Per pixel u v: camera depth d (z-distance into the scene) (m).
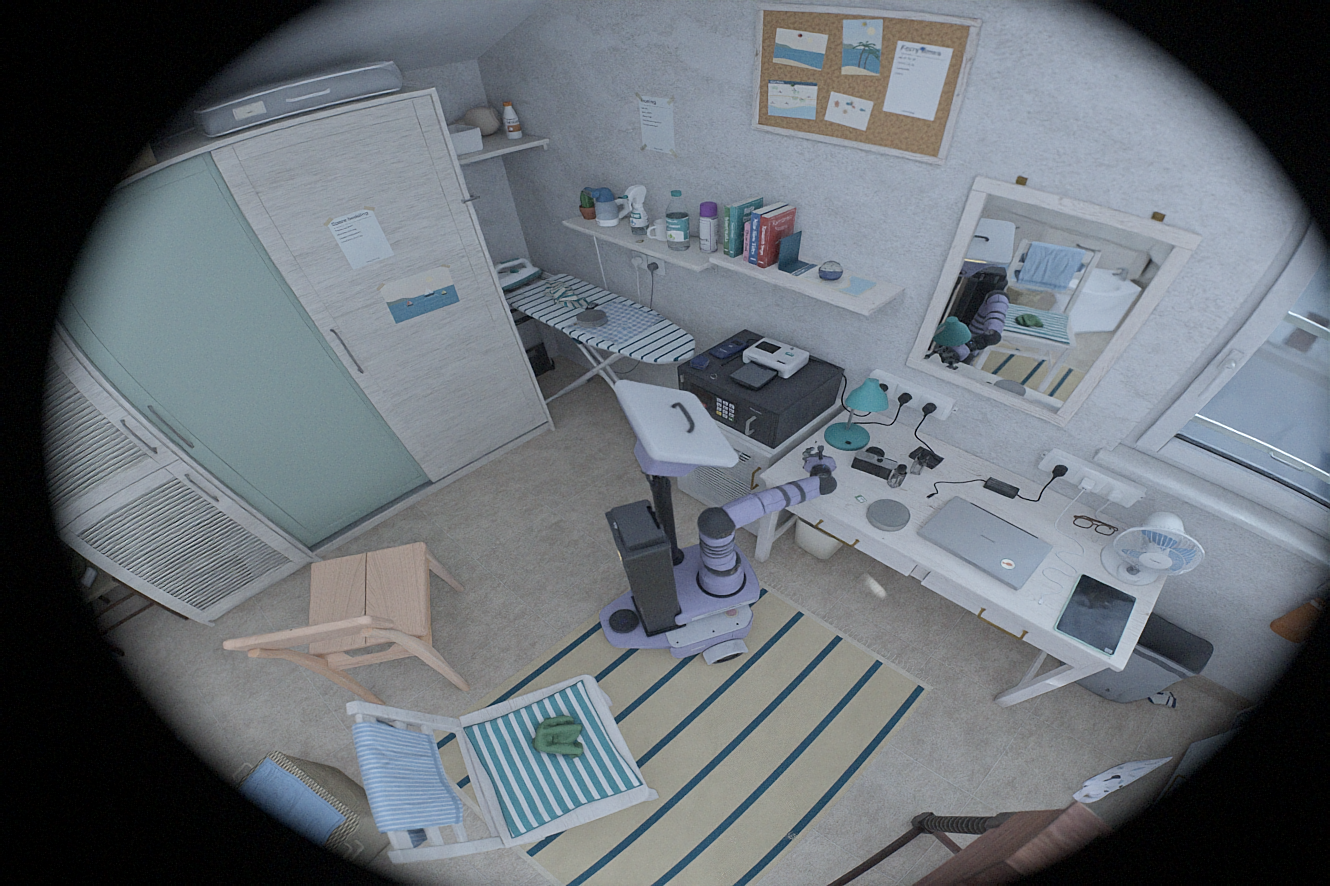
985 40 1.013
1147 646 1.794
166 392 1.525
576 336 2.202
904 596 2.190
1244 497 1.345
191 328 1.484
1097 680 1.784
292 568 2.194
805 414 1.880
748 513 1.397
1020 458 1.727
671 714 1.844
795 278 1.628
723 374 1.869
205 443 1.708
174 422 1.586
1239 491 1.344
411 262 1.861
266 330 1.661
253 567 2.191
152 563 1.703
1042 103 1.038
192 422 1.638
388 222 1.716
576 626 2.107
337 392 1.981
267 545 2.041
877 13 1.088
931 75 1.126
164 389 1.516
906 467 1.653
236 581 2.075
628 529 1.328
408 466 2.442
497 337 2.337
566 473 2.718
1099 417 1.451
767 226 1.557
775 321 2.033
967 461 1.819
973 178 1.249
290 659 1.441
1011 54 1.003
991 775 1.649
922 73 1.135
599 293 2.457
